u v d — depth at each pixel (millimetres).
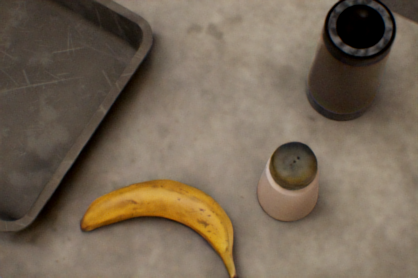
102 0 847
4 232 833
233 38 884
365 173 838
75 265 822
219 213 802
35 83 873
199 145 852
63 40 886
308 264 814
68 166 798
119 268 819
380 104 858
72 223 834
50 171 846
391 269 810
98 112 813
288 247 819
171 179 843
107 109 813
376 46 722
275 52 878
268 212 818
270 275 812
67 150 851
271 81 869
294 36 883
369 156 843
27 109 865
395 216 825
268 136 852
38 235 831
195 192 806
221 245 800
